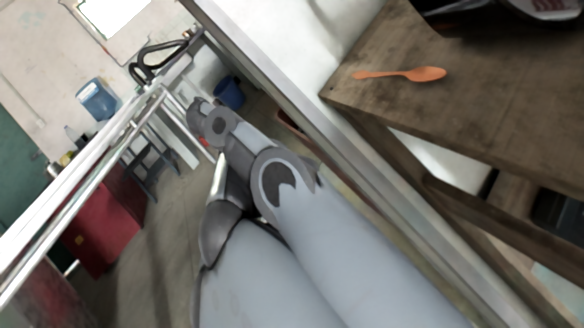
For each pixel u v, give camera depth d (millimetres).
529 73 189
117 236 1748
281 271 57
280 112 903
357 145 361
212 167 1751
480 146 178
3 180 2330
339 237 57
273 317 51
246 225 70
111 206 1782
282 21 388
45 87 2385
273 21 386
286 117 901
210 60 2639
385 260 52
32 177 2364
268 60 371
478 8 198
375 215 789
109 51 2530
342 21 401
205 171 1781
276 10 391
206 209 81
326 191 68
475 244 322
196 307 71
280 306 52
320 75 377
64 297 1268
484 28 207
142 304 1257
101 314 1441
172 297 1148
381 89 283
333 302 50
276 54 376
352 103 300
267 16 387
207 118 110
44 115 2333
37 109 2336
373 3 416
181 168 2117
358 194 787
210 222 74
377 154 362
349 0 411
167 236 1533
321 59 383
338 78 356
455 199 285
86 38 2529
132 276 1493
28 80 2379
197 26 2225
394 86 273
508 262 314
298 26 390
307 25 392
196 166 1938
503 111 183
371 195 421
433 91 235
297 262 58
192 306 73
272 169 77
